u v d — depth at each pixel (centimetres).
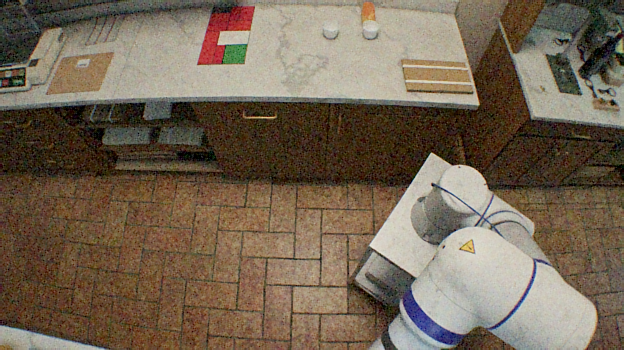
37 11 164.4
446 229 115.4
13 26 170.3
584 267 203.6
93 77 153.6
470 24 179.7
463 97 149.0
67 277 199.9
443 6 168.2
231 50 158.7
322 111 157.4
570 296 45.9
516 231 78.9
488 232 51.9
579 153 177.5
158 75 153.4
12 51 150.7
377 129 169.2
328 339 189.9
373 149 186.4
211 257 209.1
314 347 188.0
